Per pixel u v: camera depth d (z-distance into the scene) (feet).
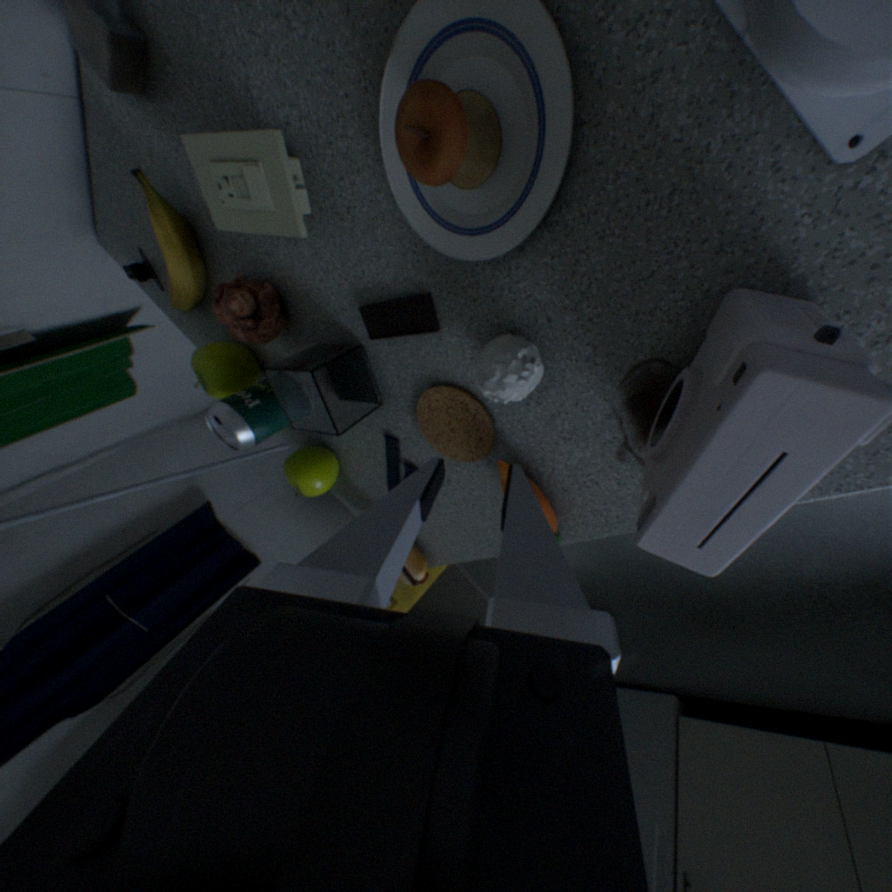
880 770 3.828
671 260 0.733
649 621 5.099
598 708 0.189
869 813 3.660
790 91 0.536
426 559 1.975
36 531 3.317
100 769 0.168
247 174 0.928
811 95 0.530
